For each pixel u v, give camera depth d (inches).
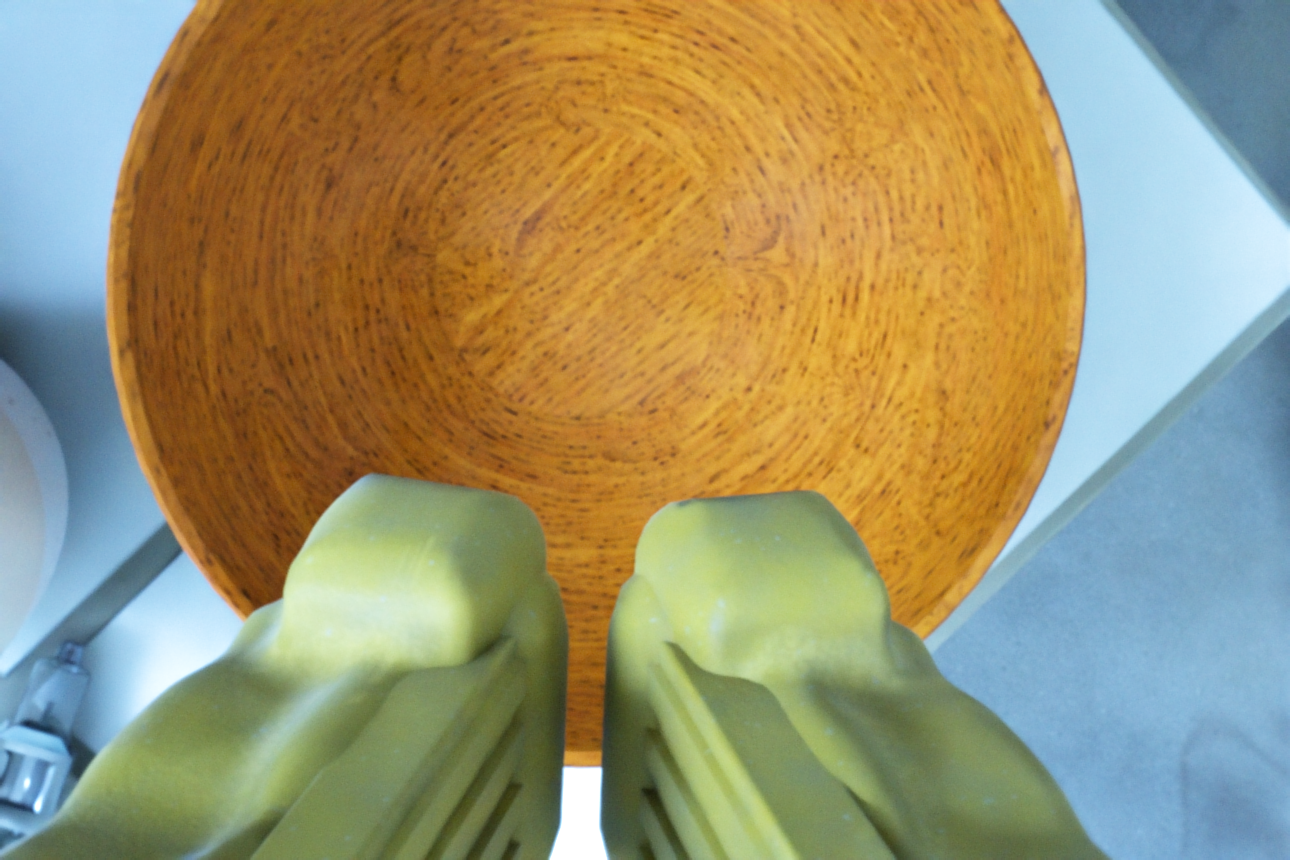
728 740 3.83
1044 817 3.73
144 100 7.18
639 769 4.42
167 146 7.41
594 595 9.04
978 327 8.61
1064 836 3.68
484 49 8.76
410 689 3.97
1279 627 47.87
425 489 4.37
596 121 9.19
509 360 9.39
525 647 4.29
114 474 9.53
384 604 4.08
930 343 8.87
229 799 3.62
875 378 9.10
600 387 9.49
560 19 8.75
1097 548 46.65
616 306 9.42
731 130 9.15
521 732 4.33
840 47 8.57
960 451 8.58
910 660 4.38
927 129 8.54
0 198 9.16
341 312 8.92
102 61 9.10
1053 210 7.90
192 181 7.82
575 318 9.40
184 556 9.67
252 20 7.55
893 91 8.56
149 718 3.88
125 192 7.21
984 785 3.81
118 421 9.48
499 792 4.20
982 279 8.56
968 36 7.84
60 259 9.27
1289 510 47.22
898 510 8.76
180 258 7.87
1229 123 44.82
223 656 4.25
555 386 9.46
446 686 3.99
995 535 8.08
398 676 4.02
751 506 4.38
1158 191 10.05
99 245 9.28
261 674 4.10
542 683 4.36
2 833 9.38
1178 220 10.10
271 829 3.46
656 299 9.44
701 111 9.12
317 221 8.71
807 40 8.64
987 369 8.53
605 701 4.54
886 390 9.05
